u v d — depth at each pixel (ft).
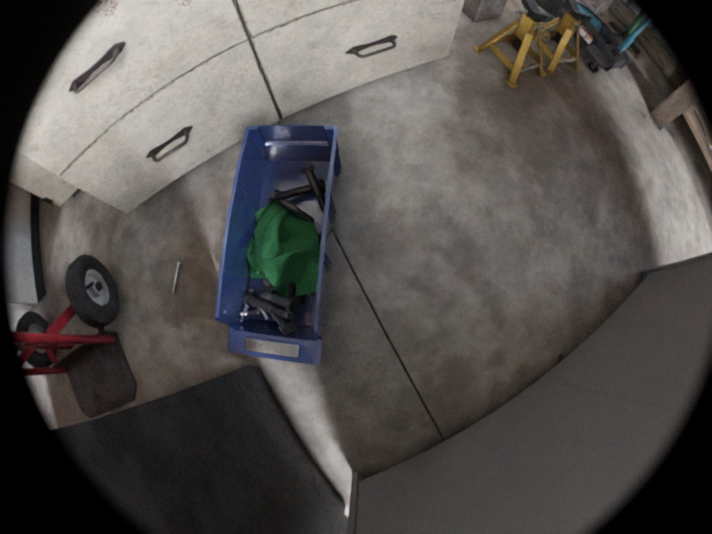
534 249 2.666
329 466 2.321
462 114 2.903
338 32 1.866
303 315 2.555
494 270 2.632
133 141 1.732
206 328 2.530
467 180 2.775
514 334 2.532
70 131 1.234
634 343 1.666
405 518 1.389
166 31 1.166
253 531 0.983
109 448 0.618
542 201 2.749
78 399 2.302
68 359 2.257
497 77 3.009
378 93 2.937
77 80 0.991
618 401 1.273
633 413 1.074
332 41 1.929
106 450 0.598
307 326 2.514
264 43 1.665
